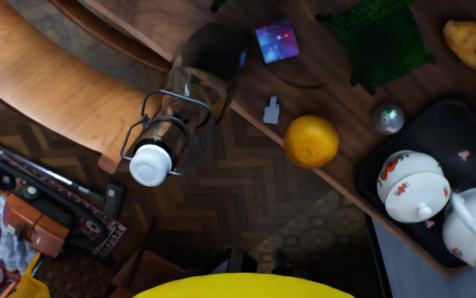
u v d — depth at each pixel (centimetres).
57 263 173.1
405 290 71.6
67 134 39.0
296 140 37.1
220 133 133.0
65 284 168.5
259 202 152.8
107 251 191.6
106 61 119.1
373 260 135.2
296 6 35.0
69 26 111.5
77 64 46.0
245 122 128.6
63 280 169.2
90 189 157.5
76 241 171.4
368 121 42.4
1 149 148.1
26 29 42.8
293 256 173.5
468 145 42.0
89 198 166.1
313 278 152.8
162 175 17.3
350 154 45.8
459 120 40.0
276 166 139.5
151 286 173.3
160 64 55.3
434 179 36.9
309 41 37.2
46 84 41.2
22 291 158.9
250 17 36.4
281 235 164.6
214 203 156.5
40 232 153.6
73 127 39.9
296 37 37.1
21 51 40.9
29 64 40.9
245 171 143.0
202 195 154.4
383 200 42.4
